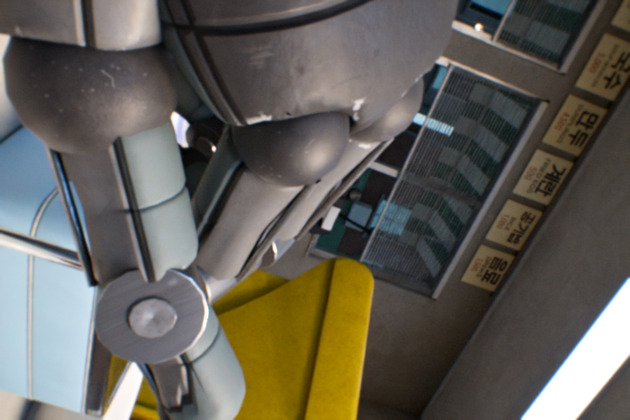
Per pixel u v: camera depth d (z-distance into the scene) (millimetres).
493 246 3733
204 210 107
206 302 110
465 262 3803
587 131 3309
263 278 1513
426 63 100
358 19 80
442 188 3566
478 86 3265
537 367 3182
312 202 133
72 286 305
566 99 3227
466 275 3830
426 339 4135
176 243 96
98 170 88
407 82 97
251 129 87
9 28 77
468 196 3648
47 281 304
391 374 4315
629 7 2978
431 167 3518
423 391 4381
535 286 3510
